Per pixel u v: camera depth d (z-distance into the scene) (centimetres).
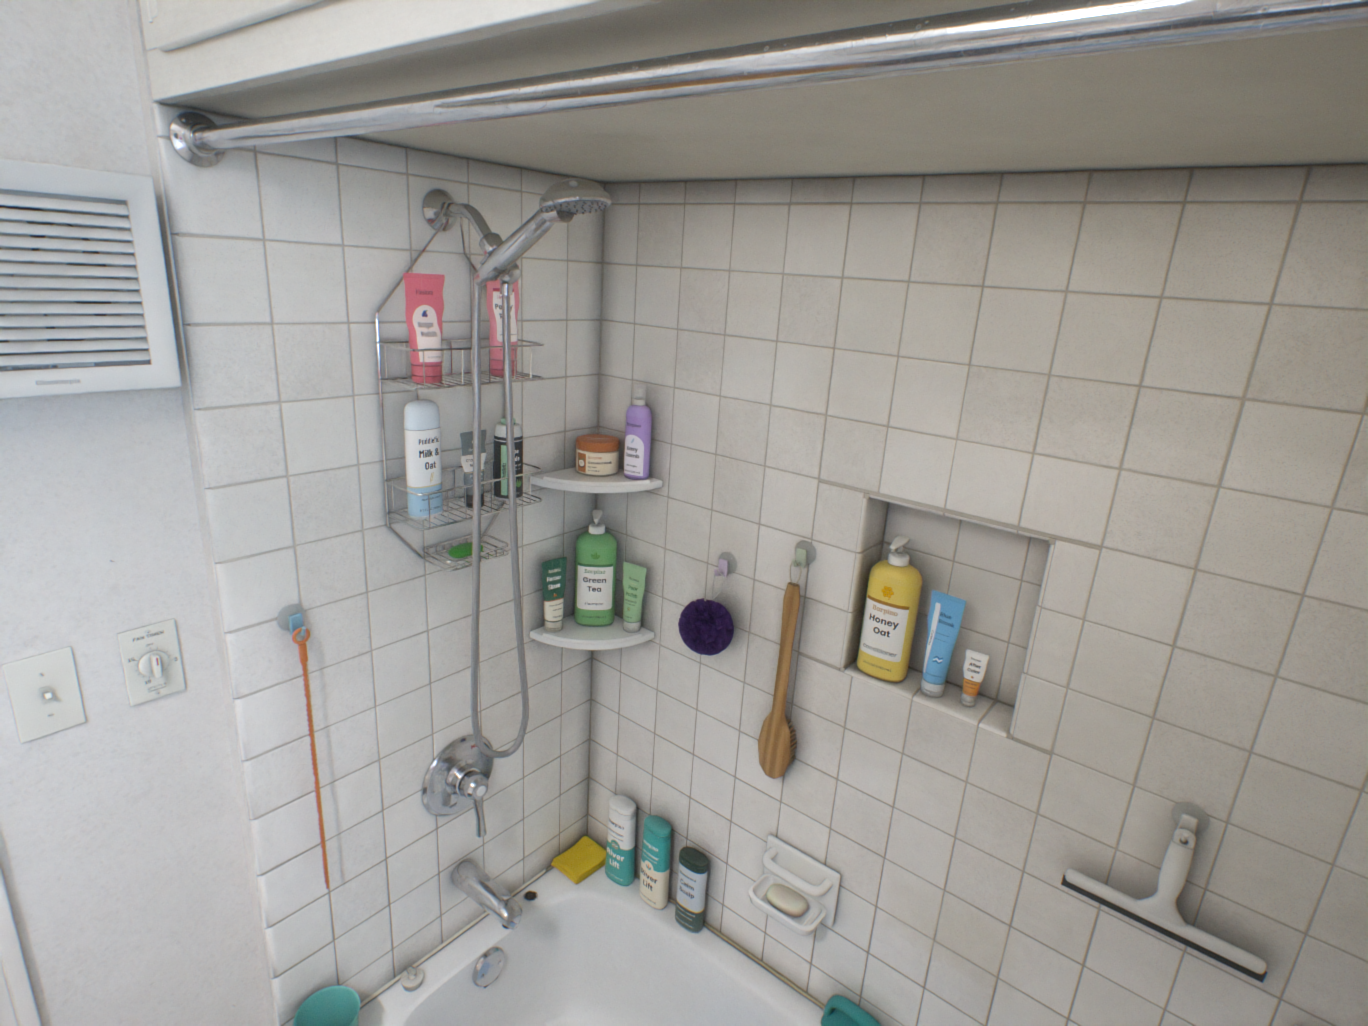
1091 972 117.3
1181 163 87.8
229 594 110.4
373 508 125.1
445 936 162.1
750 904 161.4
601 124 86.6
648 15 48.2
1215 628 97.9
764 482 137.7
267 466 110.3
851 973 147.6
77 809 104.8
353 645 128.2
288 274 106.4
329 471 117.8
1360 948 94.9
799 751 144.9
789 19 47.3
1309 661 92.4
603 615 162.9
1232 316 90.4
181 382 101.8
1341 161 80.7
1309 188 84.0
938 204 109.1
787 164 108.2
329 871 135.1
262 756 120.2
